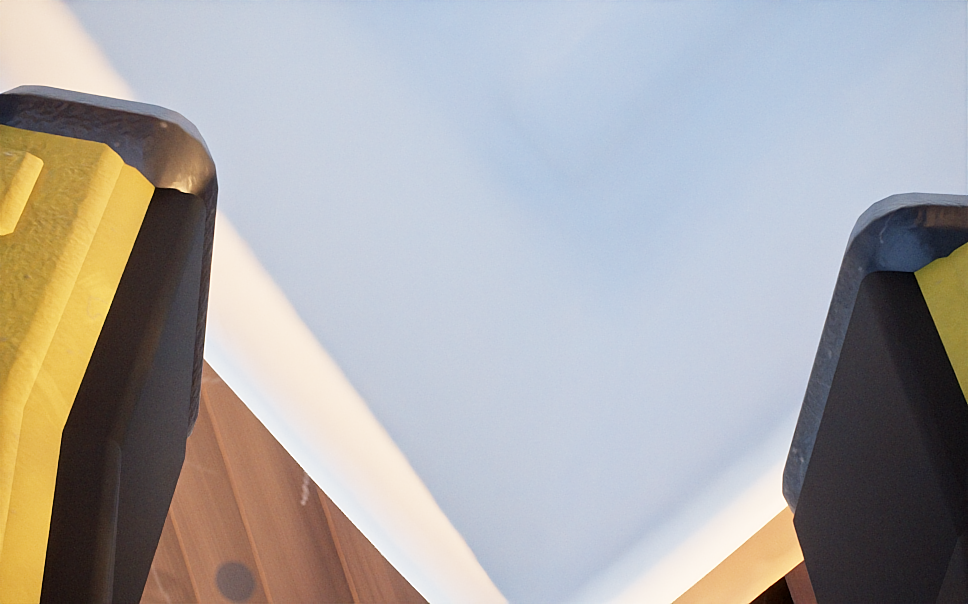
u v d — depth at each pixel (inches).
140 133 5.05
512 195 8.05
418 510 7.30
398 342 7.54
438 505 7.33
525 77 7.90
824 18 7.64
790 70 7.72
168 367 4.89
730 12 7.62
